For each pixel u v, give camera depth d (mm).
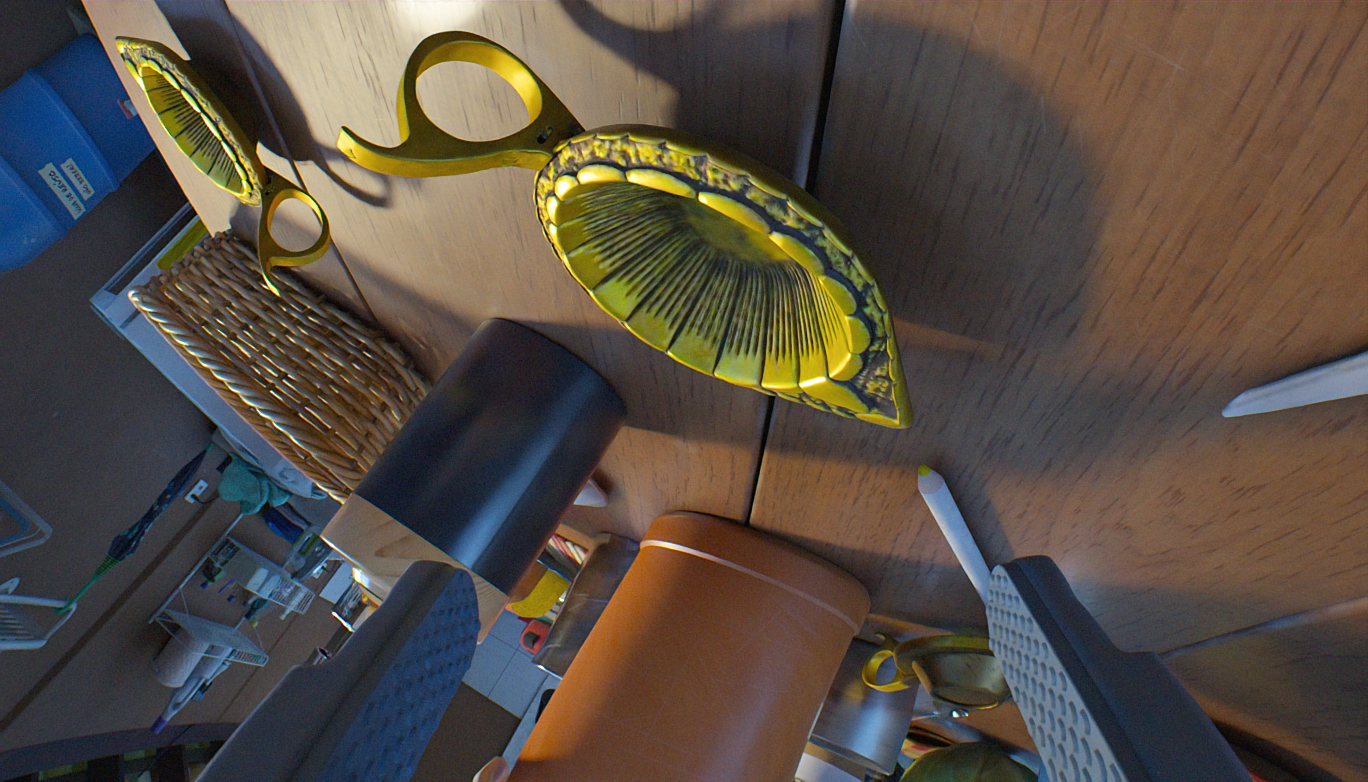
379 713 91
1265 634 226
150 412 2669
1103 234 148
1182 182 133
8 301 2044
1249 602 217
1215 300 145
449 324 333
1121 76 127
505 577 230
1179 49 120
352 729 85
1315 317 136
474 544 226
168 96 301
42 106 1767
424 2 197
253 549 3412
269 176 292
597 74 183
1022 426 197
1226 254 137
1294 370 146
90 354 2361
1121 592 247
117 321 1144
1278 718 265
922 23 138
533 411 265
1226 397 160
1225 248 137
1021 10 129
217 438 2964
